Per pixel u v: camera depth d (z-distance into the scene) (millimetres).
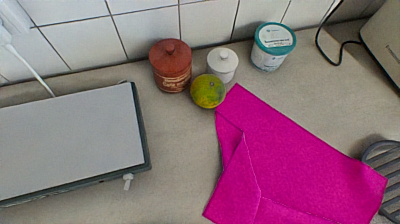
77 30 463
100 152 425
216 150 488
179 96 542
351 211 443
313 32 655
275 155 487
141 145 439
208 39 594
